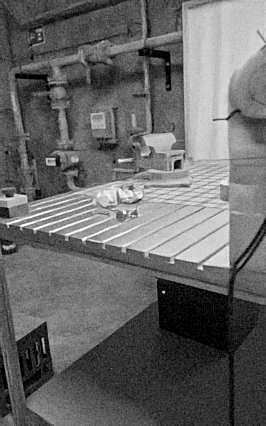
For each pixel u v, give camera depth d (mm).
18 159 3776
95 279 2847
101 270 3005
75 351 1994
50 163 3017
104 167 3250
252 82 530
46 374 1783
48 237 926
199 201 1106
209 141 2008
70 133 3395
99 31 2933
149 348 1585
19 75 3188
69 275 2959
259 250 601
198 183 1380
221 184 1086
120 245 784
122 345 1619
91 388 1382
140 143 1416
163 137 1432
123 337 1676
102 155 3229
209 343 1566
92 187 1474
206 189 1265
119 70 2910
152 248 759
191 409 1252
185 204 1084
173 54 2610
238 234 617
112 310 2376
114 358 1538
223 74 1868
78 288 2720
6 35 3539
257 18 1713
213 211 992
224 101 1899
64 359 1937
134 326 1754
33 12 3299
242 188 594
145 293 2565
